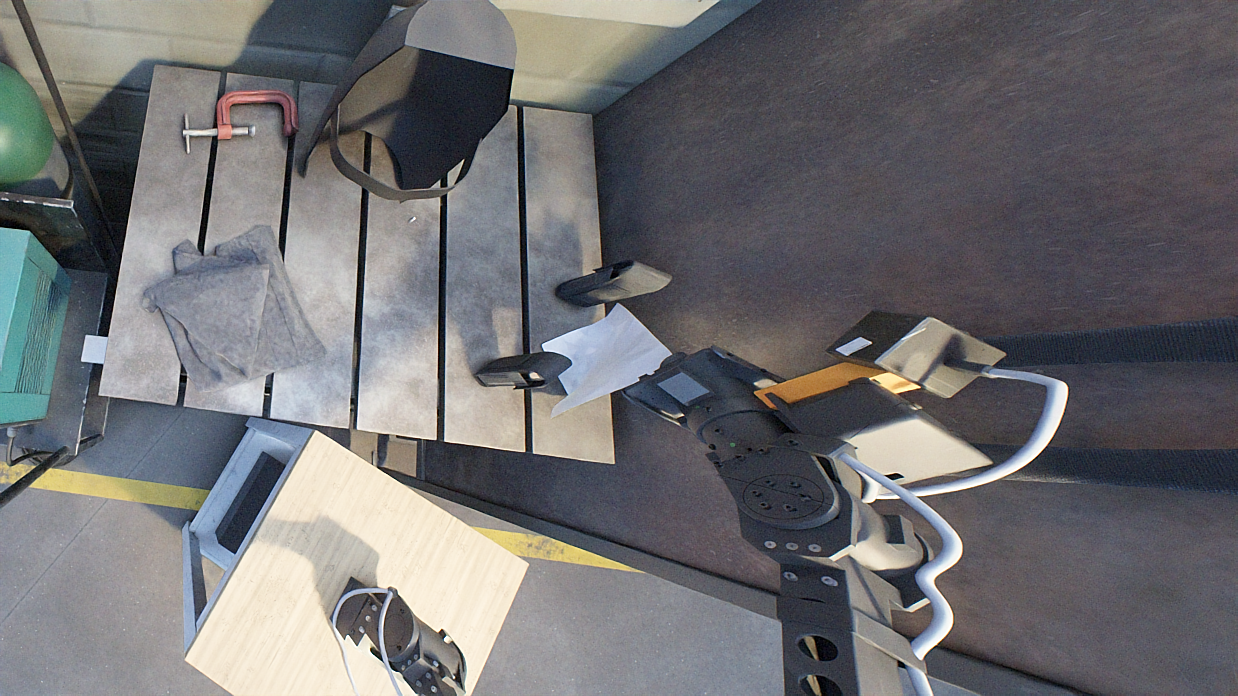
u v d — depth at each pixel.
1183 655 0.287
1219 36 0.301
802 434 0.336
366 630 0.597
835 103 0.484
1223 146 0.295
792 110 0.519
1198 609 0.285
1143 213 0.318
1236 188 0.290
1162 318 0.307
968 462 0.293
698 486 0.562
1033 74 0.368
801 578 0.301
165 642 1.327
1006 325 0.365
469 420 0.632
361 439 1.449
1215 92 0.300
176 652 1.321
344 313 0.664
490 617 0.693
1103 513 0.318
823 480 0.308
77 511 1.402
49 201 0.690
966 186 0.393
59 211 0.709
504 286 0.673
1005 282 0.368
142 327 0.659
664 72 0.676
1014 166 0.371
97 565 1.370
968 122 0.397
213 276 0.635
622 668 1.314
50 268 0.864
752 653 1.323
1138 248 0.318
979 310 0.378
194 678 1.307
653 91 0.689
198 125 0.729
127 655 1.319
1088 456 0.307
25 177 0.749
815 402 0.345
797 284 0.495
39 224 0.779
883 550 0.290
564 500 0.749
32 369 0.840
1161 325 0.288
